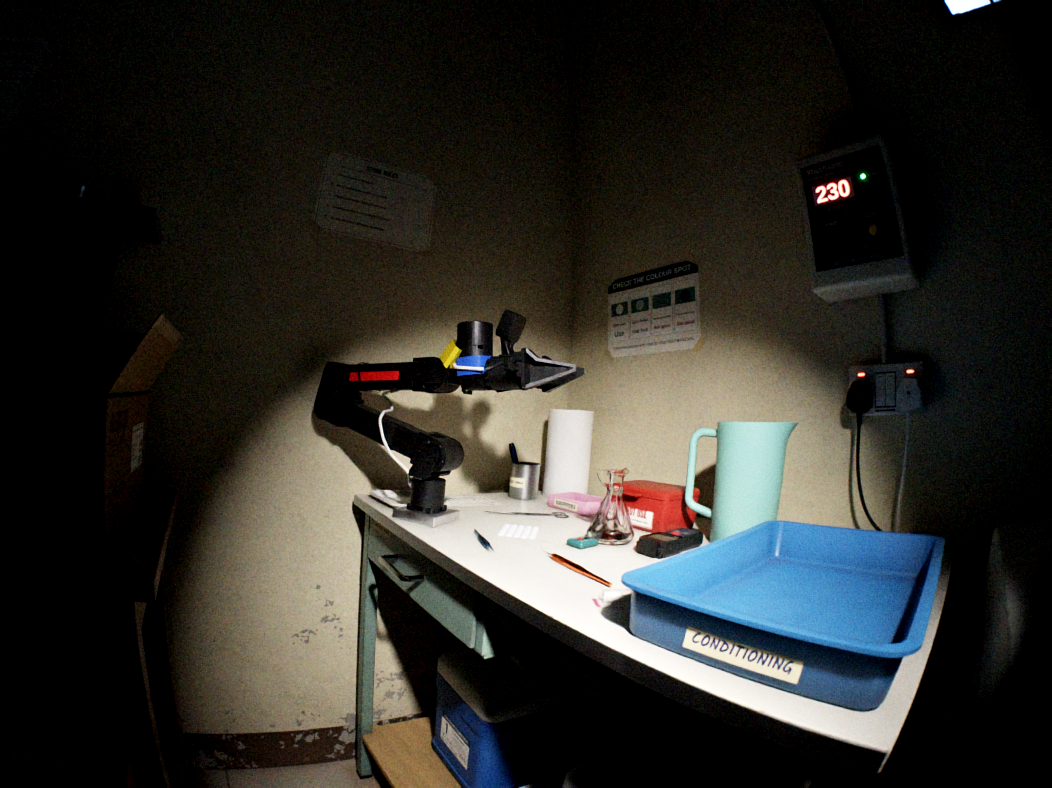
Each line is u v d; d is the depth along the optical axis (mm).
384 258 1120
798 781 466
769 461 609
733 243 912
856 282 577
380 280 1111
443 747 800
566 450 1121
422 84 1213
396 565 807
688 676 278
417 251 1160
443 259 1195
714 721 256
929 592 214
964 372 444
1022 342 345
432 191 1194
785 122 784
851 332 653
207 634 833
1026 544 203
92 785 445
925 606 195
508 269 1287
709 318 956
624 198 1231
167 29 882
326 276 1050
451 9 1291
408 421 1113
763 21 804
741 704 225
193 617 825
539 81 1429
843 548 451
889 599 313
